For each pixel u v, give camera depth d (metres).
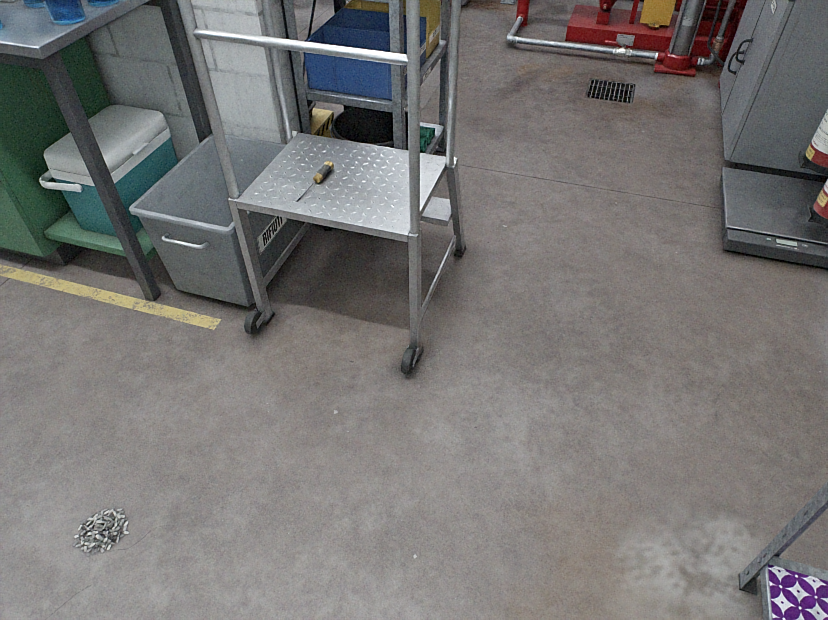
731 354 1.937
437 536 1.521
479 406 1.801
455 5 1.488
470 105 3.143
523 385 1.855
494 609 1.398
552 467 1.656
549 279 2.194
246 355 1.948
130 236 1.939
